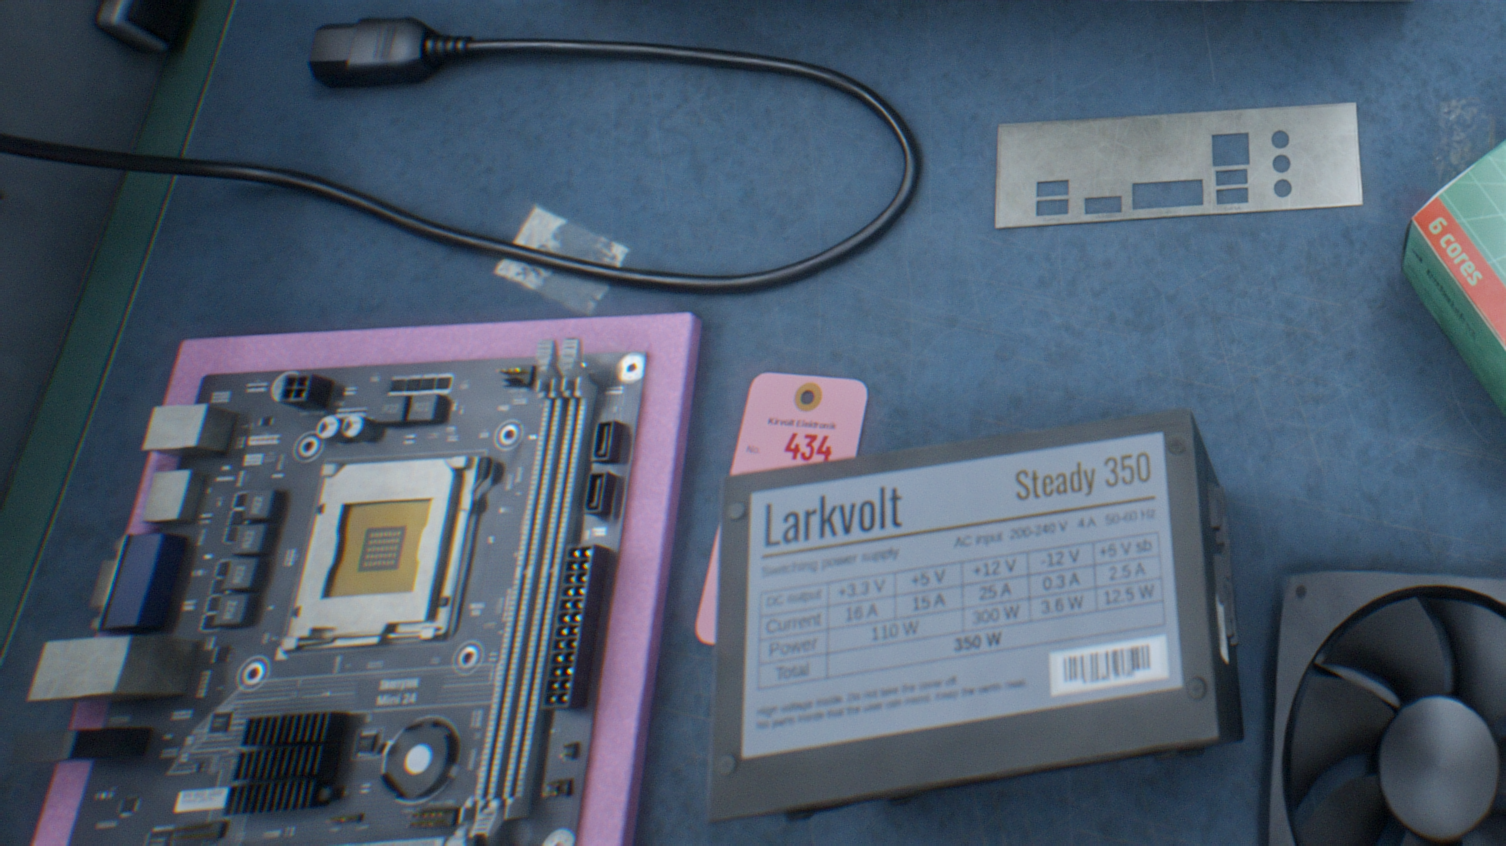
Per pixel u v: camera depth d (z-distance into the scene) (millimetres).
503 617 531
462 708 520
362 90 626
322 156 615
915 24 640
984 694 397
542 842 504
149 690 507
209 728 516
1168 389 580
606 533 543
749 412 573
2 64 557
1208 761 528
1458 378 582
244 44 634
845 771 390
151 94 623
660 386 567
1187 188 612
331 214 605
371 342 573
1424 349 587
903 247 601
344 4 642
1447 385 581
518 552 539
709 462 567
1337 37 640
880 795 389
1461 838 501
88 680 494
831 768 390
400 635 525
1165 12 644
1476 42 639
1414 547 557
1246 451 571
